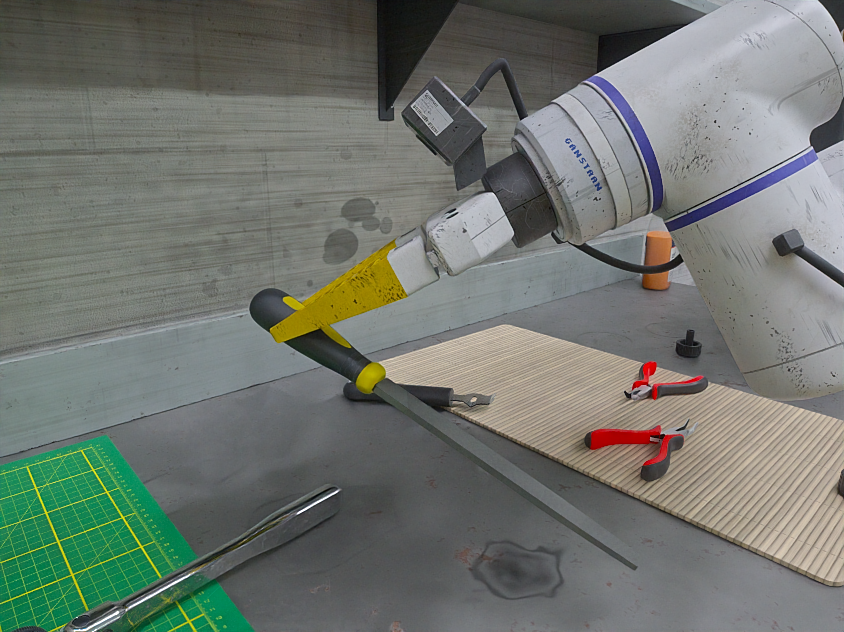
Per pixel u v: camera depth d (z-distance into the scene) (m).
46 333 0.616
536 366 0.818
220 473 0.559
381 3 0.803
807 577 0.417
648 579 0.420
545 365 0.822
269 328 0.411
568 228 0.378
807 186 0.337
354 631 0.375
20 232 0.581
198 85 0.668
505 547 0.456
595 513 0.498
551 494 0.375
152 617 0.381
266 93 0.725
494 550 0.453
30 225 0.585
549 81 1.082
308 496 0.476
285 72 0.735
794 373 0.353
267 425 0.657
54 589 0.403
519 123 0.383
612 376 0.782
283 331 0.395
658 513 0.496
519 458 0.587
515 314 1.086
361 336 0.867
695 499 0.507
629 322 1.036
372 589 0.412
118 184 0.633
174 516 0.493
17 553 0.439
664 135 0.343
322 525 0.483
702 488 0.524
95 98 0.601
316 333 0.403
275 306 0.410
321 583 0.418
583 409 0.684
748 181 0.339
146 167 0.649
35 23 0.551
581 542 0.461
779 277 0.343
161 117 0.649
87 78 0.592
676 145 0.346
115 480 0.540
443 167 0.949
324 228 0.823
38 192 0.584
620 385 0.752
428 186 0.936
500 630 0.376
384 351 0.893
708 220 0.358
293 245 0.796
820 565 0.422
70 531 0.466
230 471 0.563
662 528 0.476
